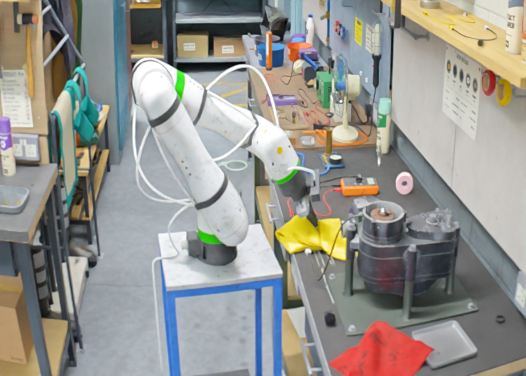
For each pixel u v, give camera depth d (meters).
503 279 1.787
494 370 1.413
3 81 2.440
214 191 1.802
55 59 4.271
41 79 2.474
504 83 1.689
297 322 2.793
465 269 1.885
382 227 1.667
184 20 7.545
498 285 1.777
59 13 3.949
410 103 2.611
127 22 5.733
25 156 2.462
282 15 4.895
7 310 2.197
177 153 1.761
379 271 1.675
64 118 2.747
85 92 3.498
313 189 1.984
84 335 2.874
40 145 2.512
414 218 1.762
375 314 1.673
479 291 1.758
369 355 1.451
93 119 3.415
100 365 2.671
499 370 1.417
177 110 1.743
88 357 2.711
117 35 4.940
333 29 4.065
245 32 8.159
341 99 3.227
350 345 1.551
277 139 1.937
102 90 4.896
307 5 4.976
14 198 2.181
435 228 1.700
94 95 4.889
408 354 1.488
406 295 1.640
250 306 3.292
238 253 2.097
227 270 1.991
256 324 2.327
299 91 3.693
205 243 2.023
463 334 1.547
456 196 2.190
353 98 2.995
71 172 2.854
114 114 4.938
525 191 1.628
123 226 4.039
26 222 2.033
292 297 3.011
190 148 1.766
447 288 1.758
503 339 1.517
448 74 2.205
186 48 7.672
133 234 3.952
